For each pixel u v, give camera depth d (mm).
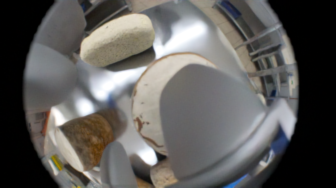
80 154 52
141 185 103
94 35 73
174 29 144
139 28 81
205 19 145
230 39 1070
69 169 113
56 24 62
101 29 73
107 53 99
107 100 141
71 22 117
